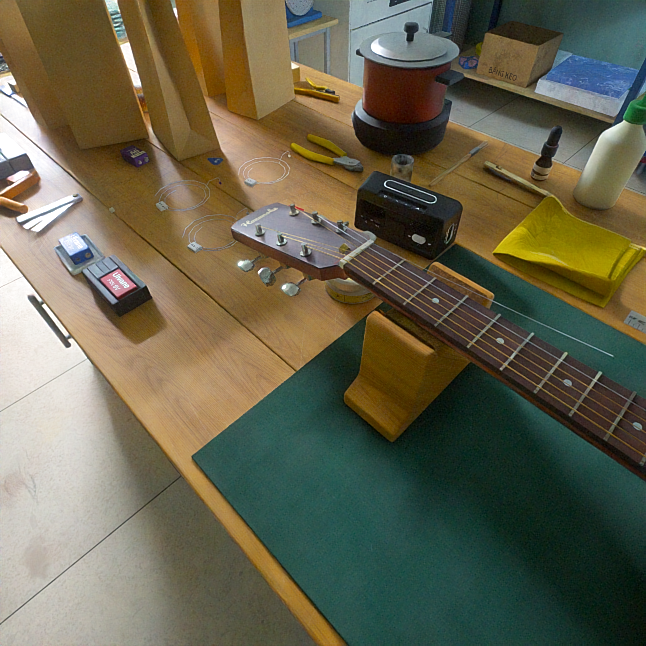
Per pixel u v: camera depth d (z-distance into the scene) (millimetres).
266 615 1046
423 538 356
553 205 622
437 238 553
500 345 335
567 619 320
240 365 474
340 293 523
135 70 1016
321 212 652
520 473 390
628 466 283
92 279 528
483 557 347
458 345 340
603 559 345
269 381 460
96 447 1327
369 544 354
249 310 526
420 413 425
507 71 2580
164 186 689
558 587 333
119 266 544
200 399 447
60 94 713
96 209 662
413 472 392
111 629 1031
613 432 288
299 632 1024
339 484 385
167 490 1241
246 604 1061
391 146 732
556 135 645
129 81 735
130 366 474
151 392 453
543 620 320
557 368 321
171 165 742
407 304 364
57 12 647
